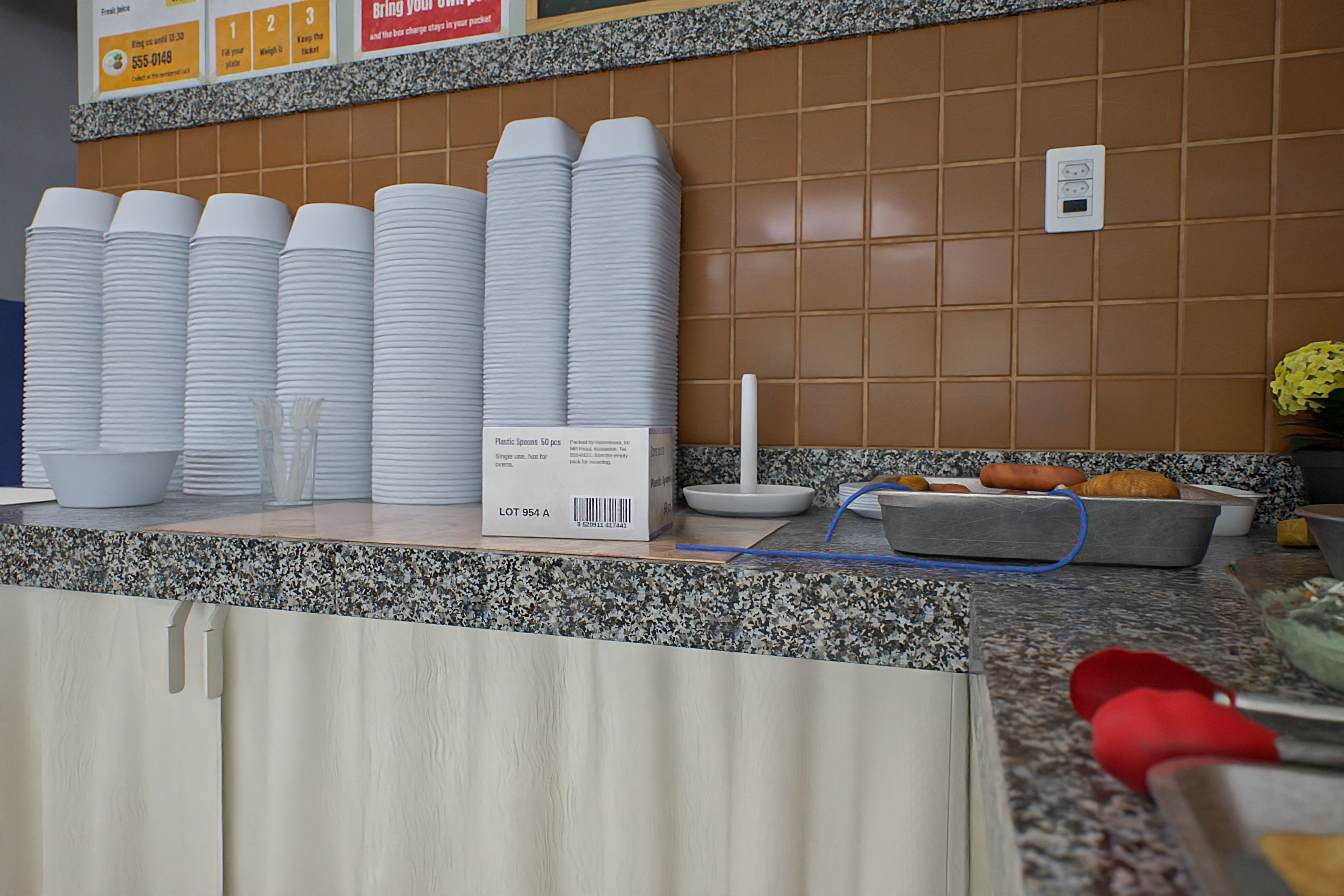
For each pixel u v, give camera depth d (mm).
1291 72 1098
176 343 1509
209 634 941
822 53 1286
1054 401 1197
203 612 1002
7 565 1018
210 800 997
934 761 716
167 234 1506
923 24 1227
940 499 779
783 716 755
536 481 902
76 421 1552
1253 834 244
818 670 778
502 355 1283
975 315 1227
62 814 1039
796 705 761
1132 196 1159
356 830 957
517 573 800
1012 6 1187
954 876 731
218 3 1655
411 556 837
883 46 1258
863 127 1270
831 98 1284
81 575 980
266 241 1452
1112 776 286
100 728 1059
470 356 1316
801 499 1148
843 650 705
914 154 1248
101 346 1580
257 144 1628
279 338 1395
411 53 1497
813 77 1291
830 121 1285
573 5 1410
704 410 1360
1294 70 1097
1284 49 1099
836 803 786
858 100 1271
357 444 1381
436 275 1286
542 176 1267
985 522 771
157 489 1261
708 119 1345
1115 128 1163
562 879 871
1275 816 243
